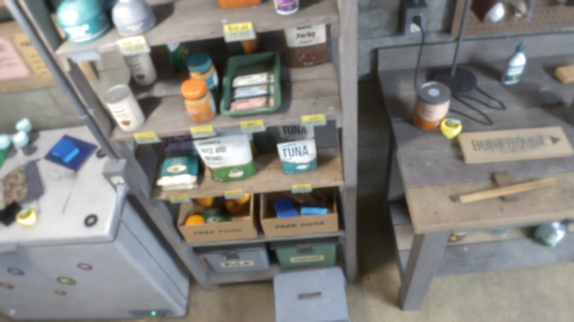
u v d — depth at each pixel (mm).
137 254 1511
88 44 933
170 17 962
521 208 1150
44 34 895
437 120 1331
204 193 1384
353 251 1741
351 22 900
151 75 1285
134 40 911
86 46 928
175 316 1975
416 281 1603
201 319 1953
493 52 1528
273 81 1226
